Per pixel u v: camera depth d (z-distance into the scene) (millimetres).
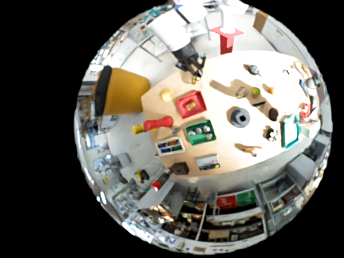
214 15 677
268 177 1194
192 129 387
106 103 532
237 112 335
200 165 407
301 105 242
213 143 395
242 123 318
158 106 424
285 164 1068
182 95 388
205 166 402
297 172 602
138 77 1034
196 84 366
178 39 119
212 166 395
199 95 370
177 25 75
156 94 416
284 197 488
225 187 1413
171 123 400
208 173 429
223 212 1104
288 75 236
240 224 587
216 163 390
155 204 873
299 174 515
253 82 312
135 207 1053
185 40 132
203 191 1539
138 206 674
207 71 346
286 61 208
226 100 353
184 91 383
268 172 1183
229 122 366
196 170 440
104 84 356
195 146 416
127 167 2258
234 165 393
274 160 1128
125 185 2376
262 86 304
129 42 744
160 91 408
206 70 346
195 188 1563
